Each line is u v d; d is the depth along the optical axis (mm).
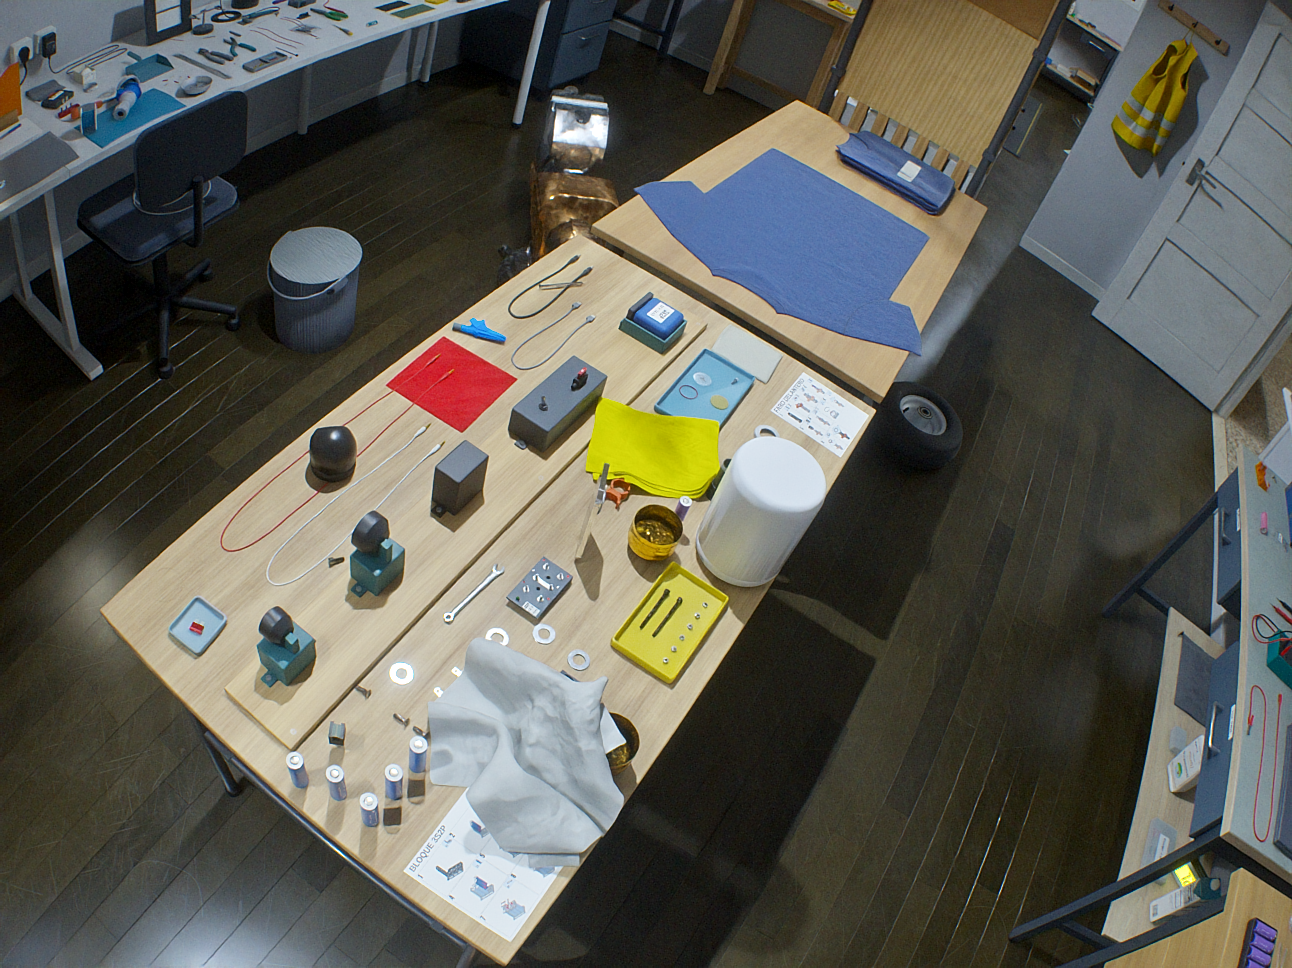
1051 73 7171
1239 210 3066
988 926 1769
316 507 1189
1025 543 2655
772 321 1734
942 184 2379
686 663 1187
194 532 1104
